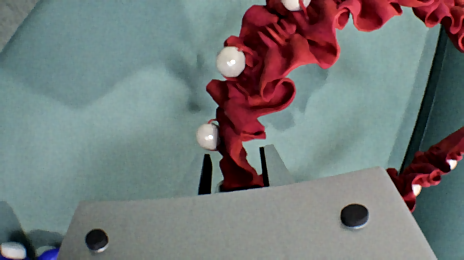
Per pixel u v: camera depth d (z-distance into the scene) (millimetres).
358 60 273
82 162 161
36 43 156
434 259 54
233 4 227
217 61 104
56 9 165
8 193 131
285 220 69
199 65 208
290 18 109
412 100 299
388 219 66
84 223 66
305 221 68
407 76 300
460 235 210
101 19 180
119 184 170
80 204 73
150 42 195
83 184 159
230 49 105
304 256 59
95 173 164
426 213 231
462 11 113
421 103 305
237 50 106
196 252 61
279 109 99
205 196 78
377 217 67
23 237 129
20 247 113
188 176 119
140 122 184
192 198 77
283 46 105
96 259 56
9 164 135
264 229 67
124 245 61
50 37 162
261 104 107
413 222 64
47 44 160
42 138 150
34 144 147
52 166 151
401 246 58
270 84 102
